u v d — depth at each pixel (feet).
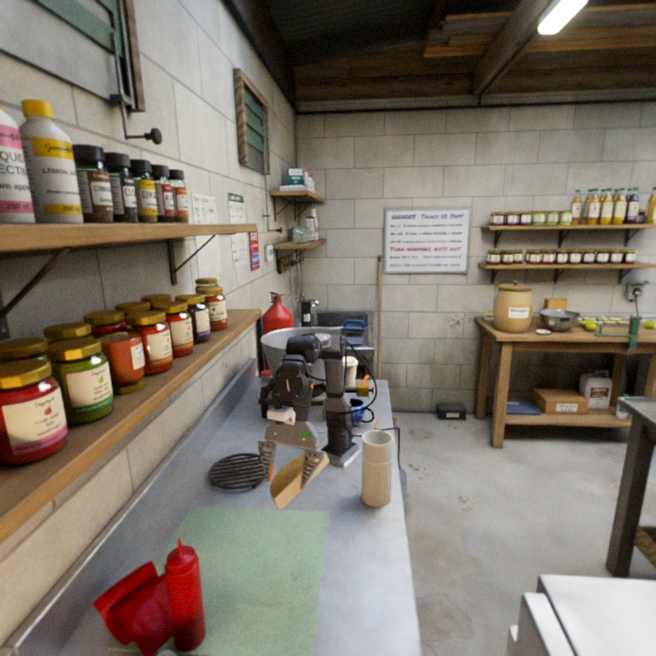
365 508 3.517
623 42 8.359
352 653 2.333
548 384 11.378
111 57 2.874
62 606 2.382
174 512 3.502
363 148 10.293
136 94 3.059
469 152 10.106
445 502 8.075
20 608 2.190
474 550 6.886
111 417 1.887
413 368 11.602
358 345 8.289
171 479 3.710
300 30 9.120
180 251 4.035
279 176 8.544
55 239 1.440
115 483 3.014
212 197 4.836
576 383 11.303
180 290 4.042
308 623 2.501
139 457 3.332
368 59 9.832
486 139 10.003
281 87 8.380
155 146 3.544
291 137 9.851
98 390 1.829
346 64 9.951
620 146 9.791
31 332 2.247
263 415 5.160
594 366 11.144
